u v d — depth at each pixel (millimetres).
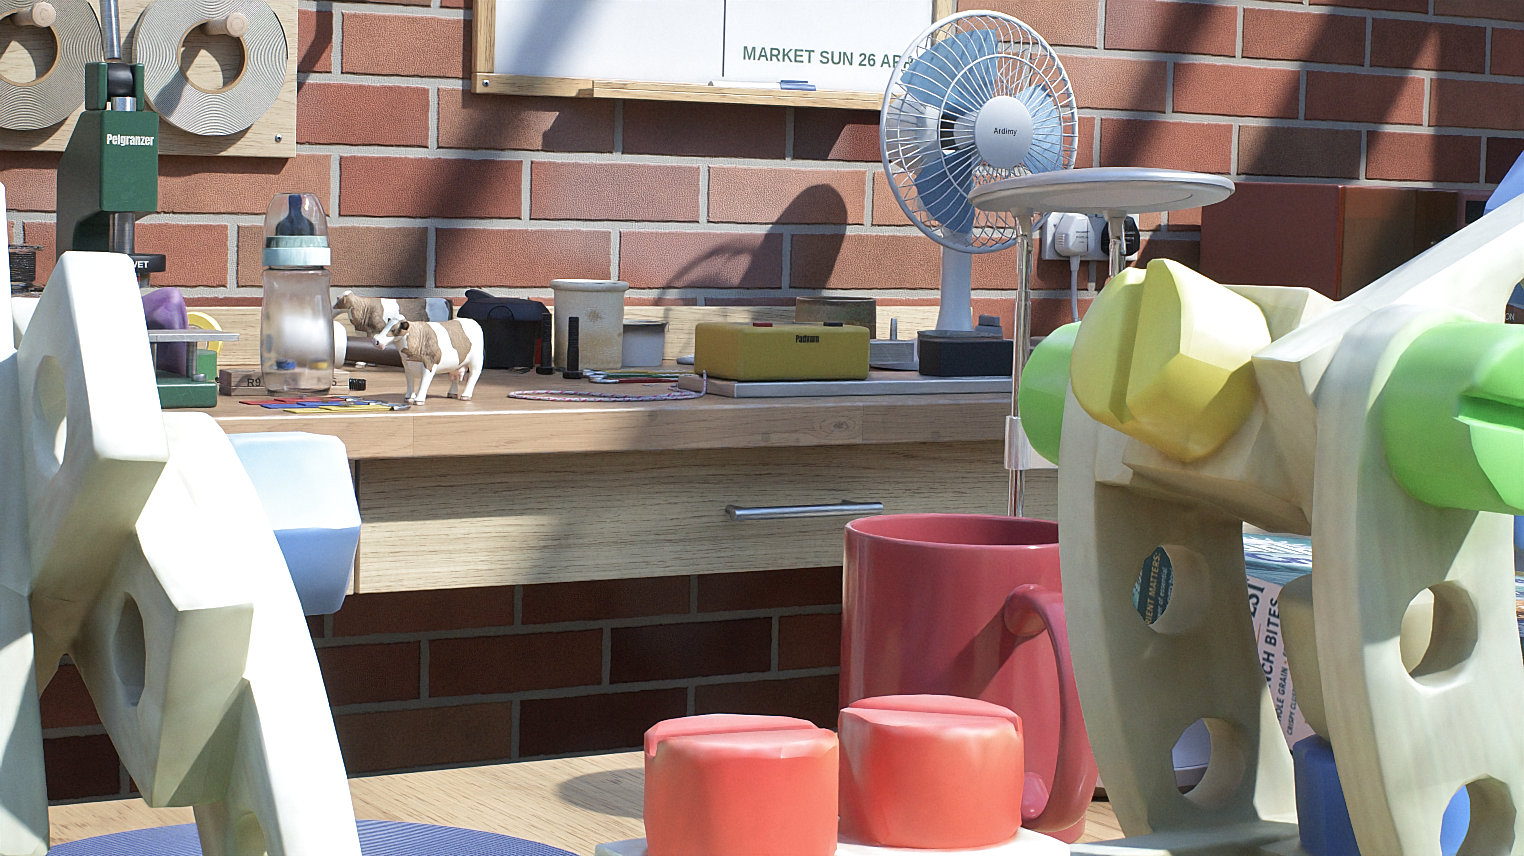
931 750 433
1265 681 521
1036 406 520
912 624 845
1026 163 3021
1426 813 448
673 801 416
